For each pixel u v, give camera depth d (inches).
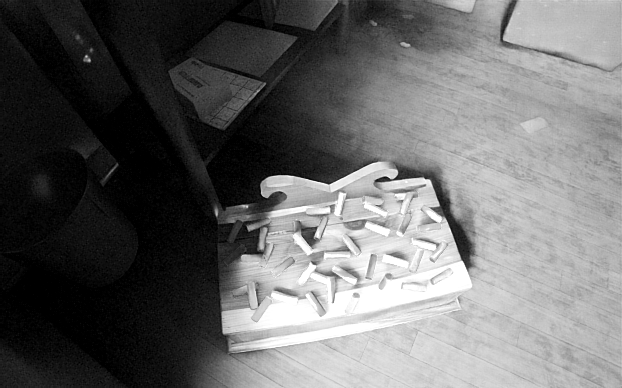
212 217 31.45
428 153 36.44
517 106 40.45
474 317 26.65
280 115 40.26
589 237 30.07
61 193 28.25
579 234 30.30
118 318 27.47
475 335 25.83
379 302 23.09
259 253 25.44
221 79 28.74
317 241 25.85
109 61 30.96
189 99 27.48
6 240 23.15
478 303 27.28
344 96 41.80
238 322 22.62
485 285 28.11
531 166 35.10
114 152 31.72
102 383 21.56
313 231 26.32
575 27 42.13
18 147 25.97
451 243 25.30
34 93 25.53
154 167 36.61
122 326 27.08
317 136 38.21
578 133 37.72
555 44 45.20
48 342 22.13
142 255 30.79
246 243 25.93
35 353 19.01
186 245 31.28
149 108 19.44
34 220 26.69
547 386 23.32
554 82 43.16
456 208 32.53
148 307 28.02
